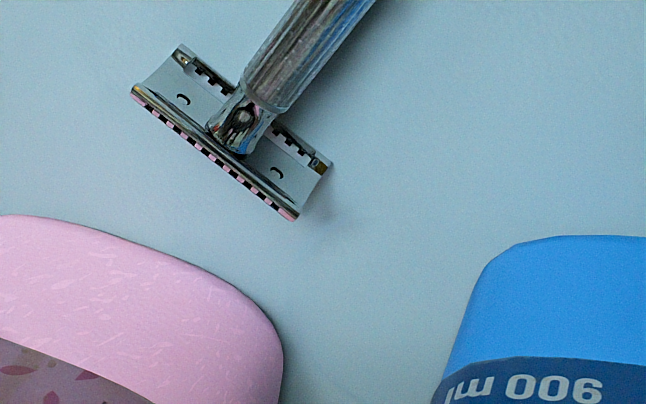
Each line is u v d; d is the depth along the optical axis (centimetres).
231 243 25.8
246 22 22.3
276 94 21.0
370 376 26.6
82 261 25.4
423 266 24.2
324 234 24.7
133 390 22.5
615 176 21.4
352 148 23.1
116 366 22.9
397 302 25.1
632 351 18.4
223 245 25.9
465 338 20.4
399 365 26.1
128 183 25.8
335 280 25.3
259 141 22.9
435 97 21.8
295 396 27.9
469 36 20.8
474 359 19.3
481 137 21.9
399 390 26.6
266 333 25.7
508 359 18.8
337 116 22.8
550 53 20.5
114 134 25.2
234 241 25.7
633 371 17.9
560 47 20.3
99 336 23.5
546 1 19.9
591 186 21.7
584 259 20.9
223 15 22.4
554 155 21.6
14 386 21.9
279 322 26.7
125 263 25.6
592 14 19.8
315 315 26.1
